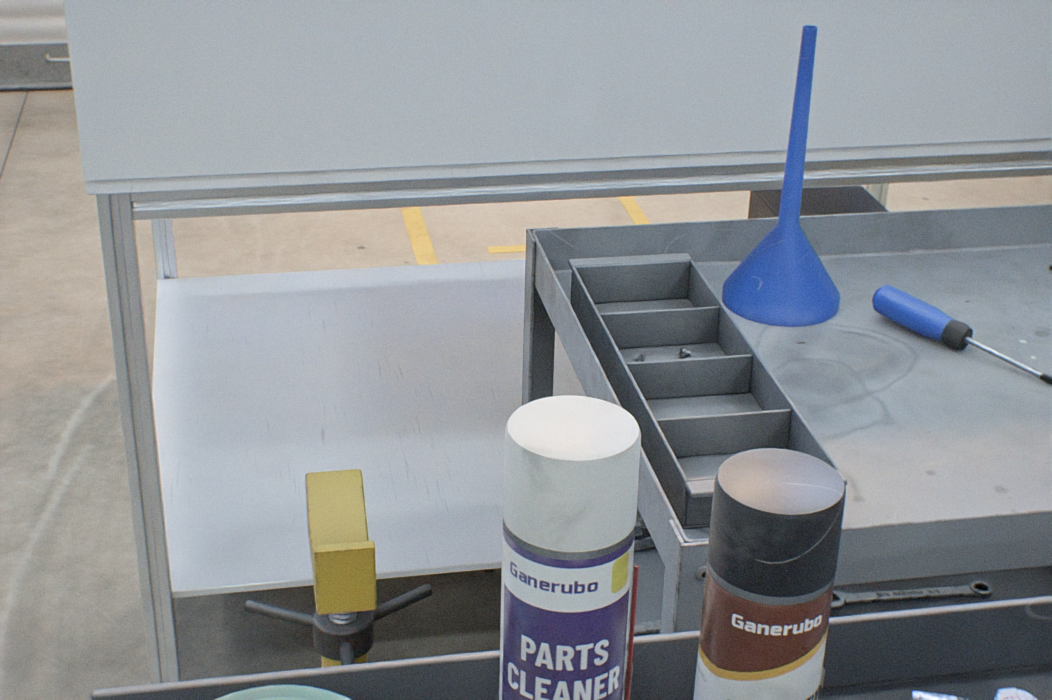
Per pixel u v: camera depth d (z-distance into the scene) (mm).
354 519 1607
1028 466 1306
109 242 1809
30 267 3597
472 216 3944
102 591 2478
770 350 1490
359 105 1775
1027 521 1153
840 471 1204
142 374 1895
